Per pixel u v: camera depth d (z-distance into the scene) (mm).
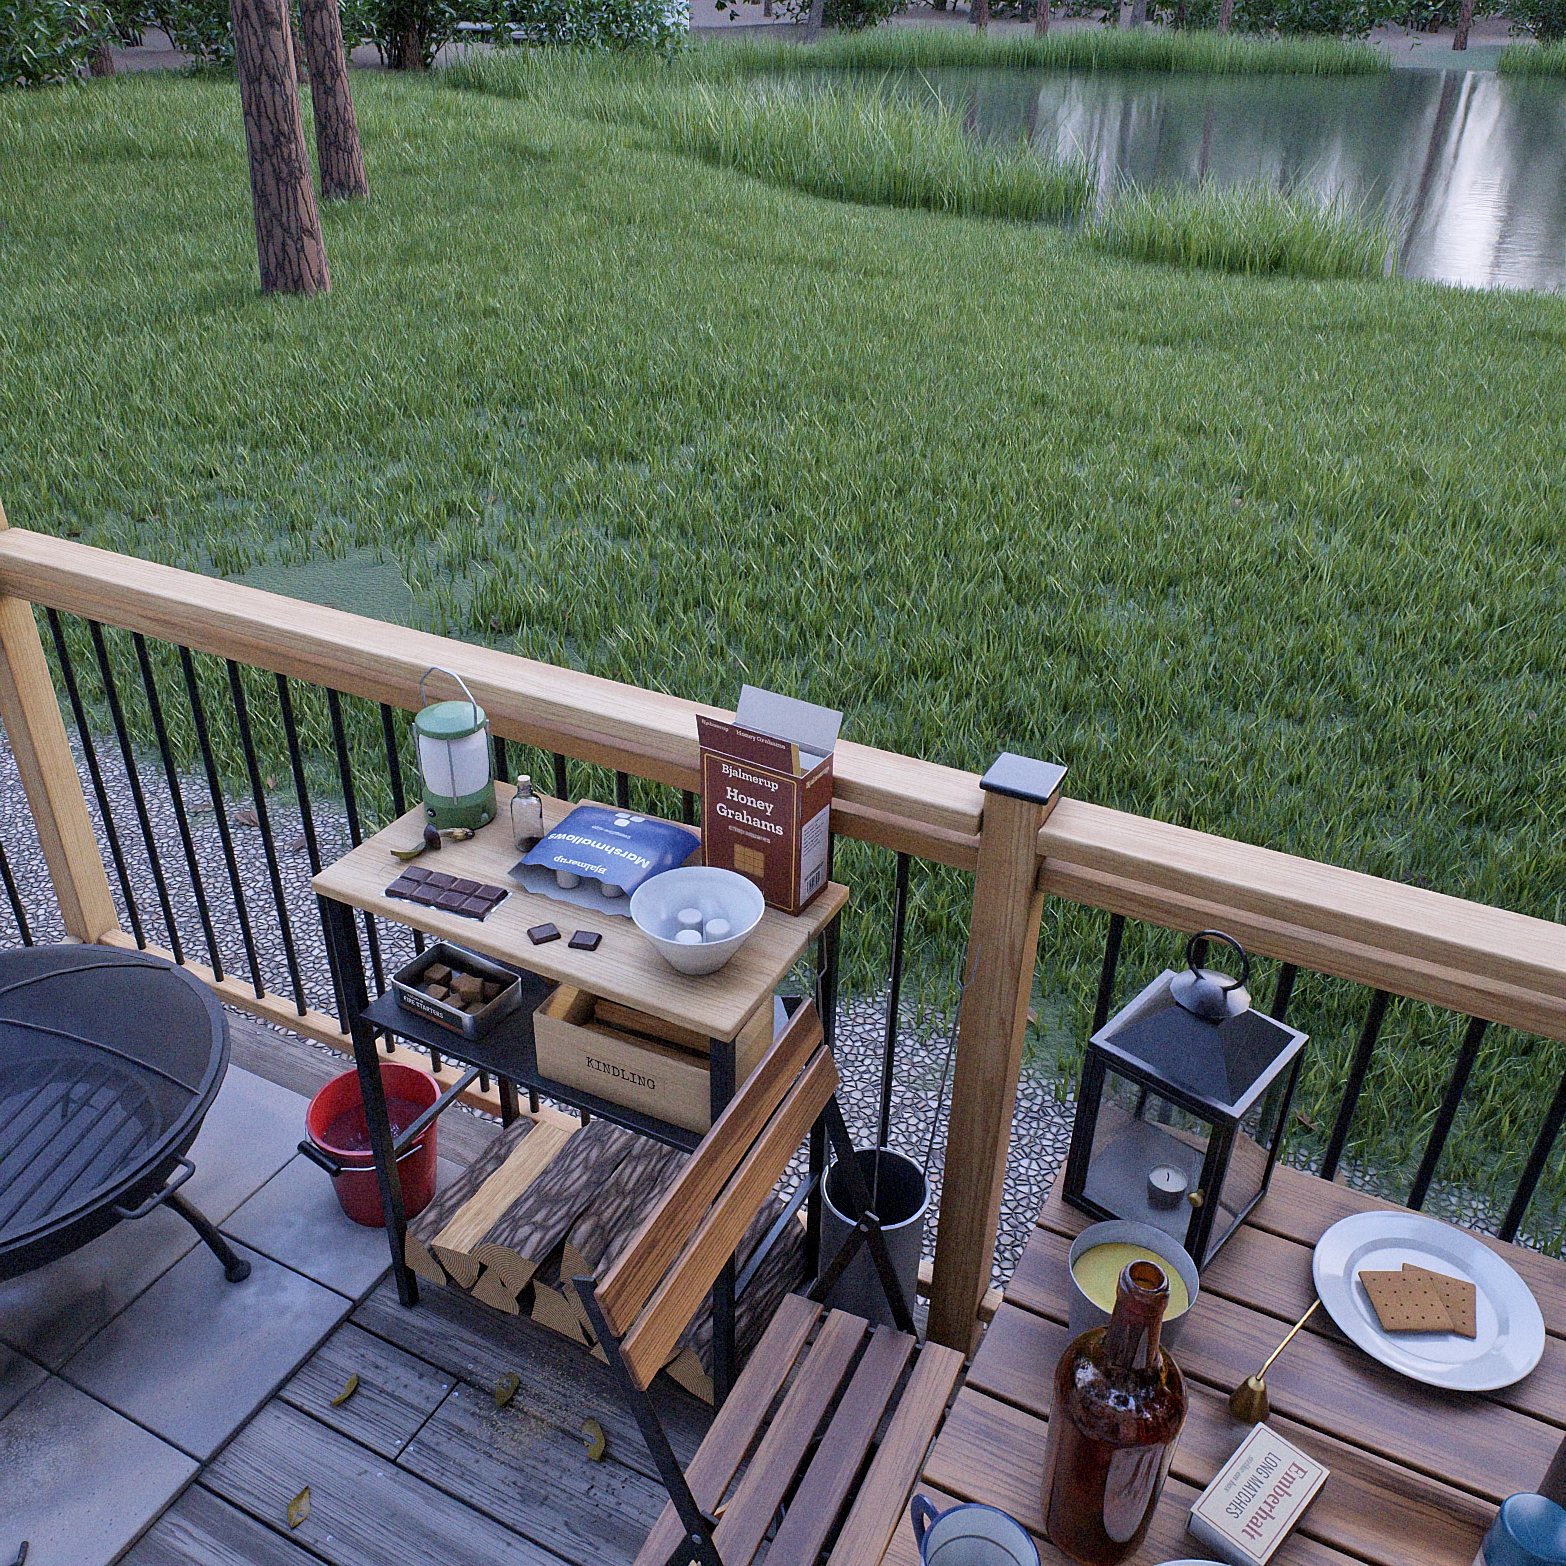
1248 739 3782
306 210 8980
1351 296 11197
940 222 15124
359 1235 2213
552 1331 2086
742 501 5509
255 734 3751
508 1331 2085
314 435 5871
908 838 1678
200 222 12378
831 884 1720
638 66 32497
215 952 2571
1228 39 46550
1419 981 1449
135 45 43367
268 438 6160
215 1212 2249
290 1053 2611
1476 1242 1323
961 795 1620
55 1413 1933
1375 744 3744
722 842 1671
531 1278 1966
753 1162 1302
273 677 3986
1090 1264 1223
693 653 4143
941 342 8792
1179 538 5120
